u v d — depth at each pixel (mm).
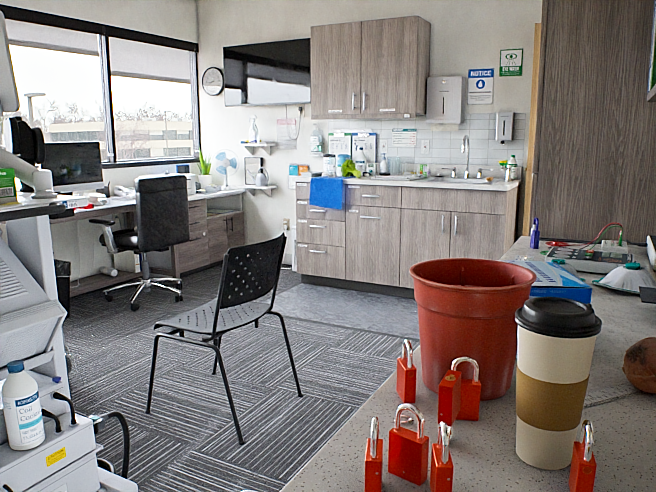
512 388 722
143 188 3679
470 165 4265
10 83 1457
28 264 1563
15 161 1405
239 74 4987
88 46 4259
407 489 514
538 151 1801
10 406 1327
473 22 4066
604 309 1048
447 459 474
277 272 2484
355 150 4699
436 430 620
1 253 1514
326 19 4621
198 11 5229
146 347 3195
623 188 1698
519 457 562
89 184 4170
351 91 4288
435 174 4411
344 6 4523
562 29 1694
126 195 4413
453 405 568
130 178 4738
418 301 701
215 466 2031
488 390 680
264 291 2340
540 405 526
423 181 3885
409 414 657
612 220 1731
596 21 1644
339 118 4383
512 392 710
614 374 759
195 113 5446
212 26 5184
